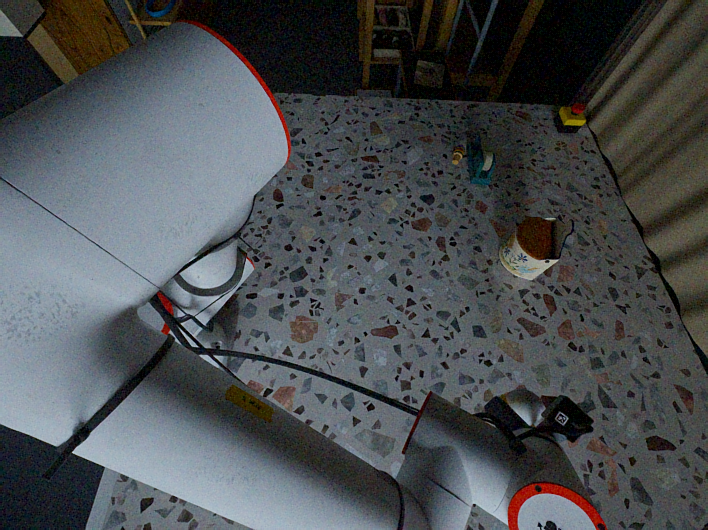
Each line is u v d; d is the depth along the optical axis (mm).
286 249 826
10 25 1353
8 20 1336
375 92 2094
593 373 714
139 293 182
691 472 633
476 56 1499
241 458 195
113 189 154
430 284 798
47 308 145
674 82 821
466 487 304
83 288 153
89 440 161
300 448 225
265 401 233
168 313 262
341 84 2519
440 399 358
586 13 2668
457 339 736
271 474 204
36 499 1236
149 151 163
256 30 2819
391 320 750
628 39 920
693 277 773
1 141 141
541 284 813
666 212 843
